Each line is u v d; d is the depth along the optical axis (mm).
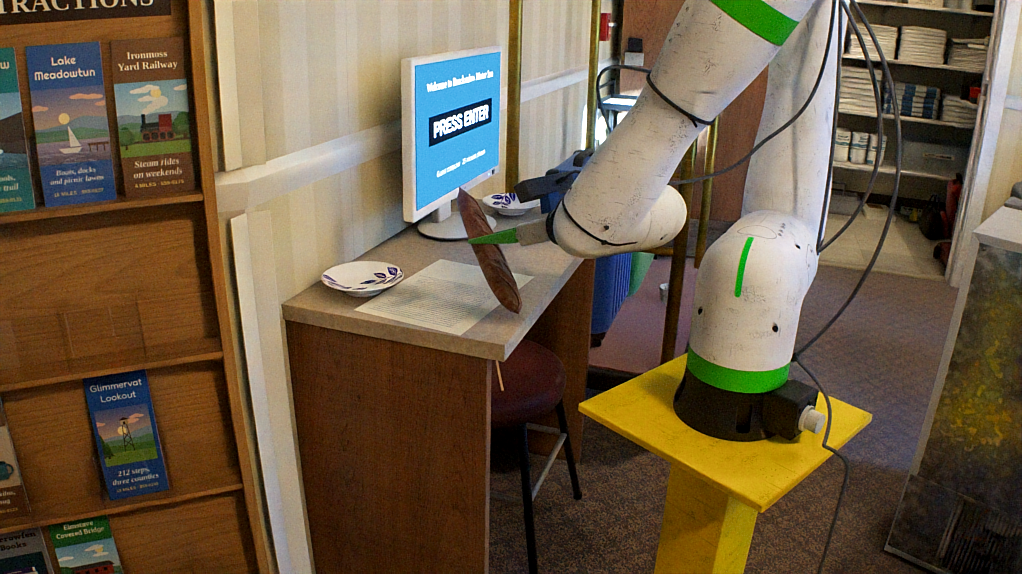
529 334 2017
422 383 1230
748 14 761
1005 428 1431
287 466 1322
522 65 2340
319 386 1311
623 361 2149
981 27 4338
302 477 1410
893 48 4301
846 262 3821
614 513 1888
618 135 908
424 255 1529
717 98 833
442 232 1641
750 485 815
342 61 1348
